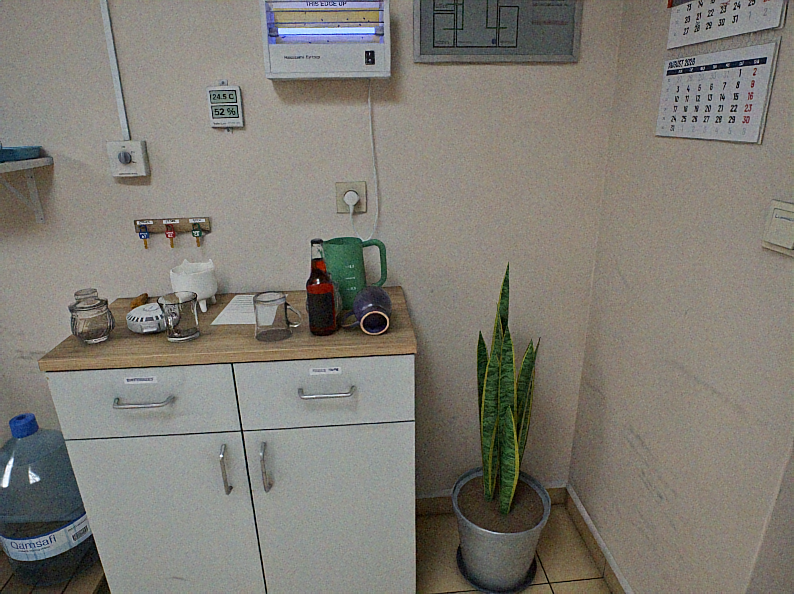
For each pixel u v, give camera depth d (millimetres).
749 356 907
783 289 825
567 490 1760
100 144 1284
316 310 1111
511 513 1442
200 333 1165
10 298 1397
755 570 915
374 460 1201
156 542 1230
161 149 1302
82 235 1357
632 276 1300
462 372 1597
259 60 1252
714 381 1004
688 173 1057
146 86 1249
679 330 1112
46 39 1194
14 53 1197
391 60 1278
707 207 1003
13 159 1174
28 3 1165
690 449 1088
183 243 1388
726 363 968
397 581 1339
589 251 1497
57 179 1303
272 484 1200
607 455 1475
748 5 856
